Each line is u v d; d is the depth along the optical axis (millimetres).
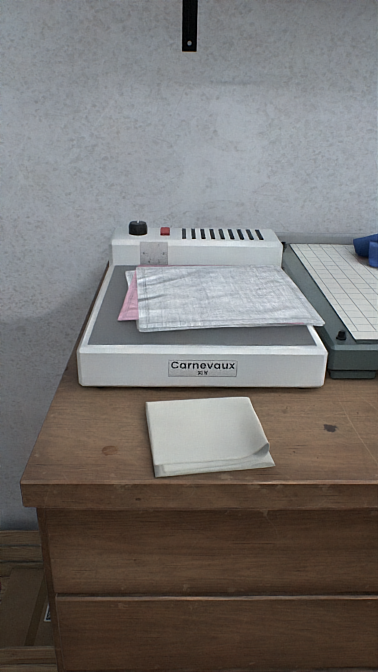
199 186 972
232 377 548
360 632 533
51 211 984
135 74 894
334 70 898
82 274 1036
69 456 459
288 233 928
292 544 482
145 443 477
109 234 1004
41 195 972
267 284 697
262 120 928
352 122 932
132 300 640
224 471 445
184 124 928
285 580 501
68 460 454
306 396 555
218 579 498
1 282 1039
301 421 513
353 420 517
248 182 971
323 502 445
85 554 481
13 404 1153
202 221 998
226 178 967
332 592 517
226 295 658
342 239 926
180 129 931
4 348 1097
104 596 508
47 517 463
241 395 554
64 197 974
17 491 1251
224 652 541
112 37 870
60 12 854
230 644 536
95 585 498
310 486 437
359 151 953
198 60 887
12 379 1128
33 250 1014
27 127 924
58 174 957
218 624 524
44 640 1087
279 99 915
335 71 899
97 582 496
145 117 922
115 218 992
